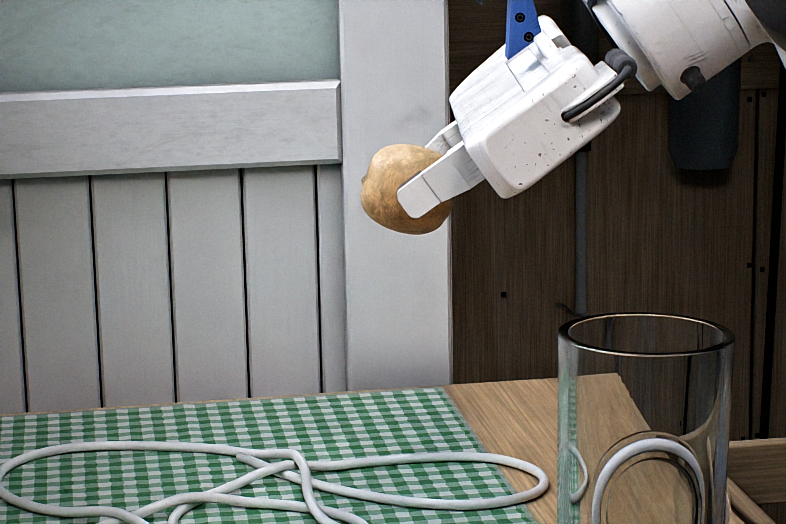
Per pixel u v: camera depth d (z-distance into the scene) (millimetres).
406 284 1696
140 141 1631
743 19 997
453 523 1351
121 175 1655
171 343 1694
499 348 3278
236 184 1672
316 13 1653
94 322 1678
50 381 1682
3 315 1663
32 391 1681
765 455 1689
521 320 3274
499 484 1429
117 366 1689
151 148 1634
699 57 1003
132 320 1683
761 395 3375
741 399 3371
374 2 1639
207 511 1383
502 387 1675
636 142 3241
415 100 1662
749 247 3314
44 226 1653
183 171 1663
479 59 3149
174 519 1349
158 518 1372
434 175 1010
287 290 1700
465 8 3127
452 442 1527
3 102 1606
